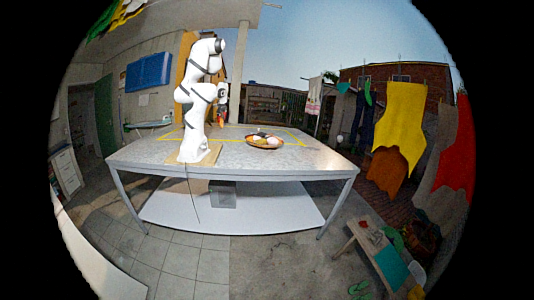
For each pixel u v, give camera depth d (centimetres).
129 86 120.1
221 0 68.8
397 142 76.6
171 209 98.3
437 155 41.5
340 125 411.2
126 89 120.1
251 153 80.7
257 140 85.1
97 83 81.4
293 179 69.8
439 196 33.2
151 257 61.8
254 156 76.9
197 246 90.8
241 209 117.6
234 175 63.6
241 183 157.5
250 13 102.5
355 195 184.0
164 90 159.8
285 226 102.9
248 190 146.4
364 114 154.9
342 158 91.7
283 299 55.1
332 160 84.9
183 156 57.5
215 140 97.9
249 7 88.5
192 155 58.3
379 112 394.2
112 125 138.8
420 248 43.5
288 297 56.5
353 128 182.6
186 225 87.5
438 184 28.6
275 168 65.6
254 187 153.1
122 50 87.0
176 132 113.2
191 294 47.6
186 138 59.7
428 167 53.1
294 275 75.4
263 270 80.0
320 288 60.5
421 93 39.6
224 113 112.3
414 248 53.7
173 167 56.0
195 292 50.4
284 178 68.6
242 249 97.9
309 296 55.1
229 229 94.0
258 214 114.2
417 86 41.6
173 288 46.1
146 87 136.2
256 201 130.8
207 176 61.8
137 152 61.8
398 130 73.7
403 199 159.2
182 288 49.5
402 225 99.4
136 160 52.6
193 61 45.9
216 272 72.1
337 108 409.8
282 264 86.0
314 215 116.1
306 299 53.1
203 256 83.1
